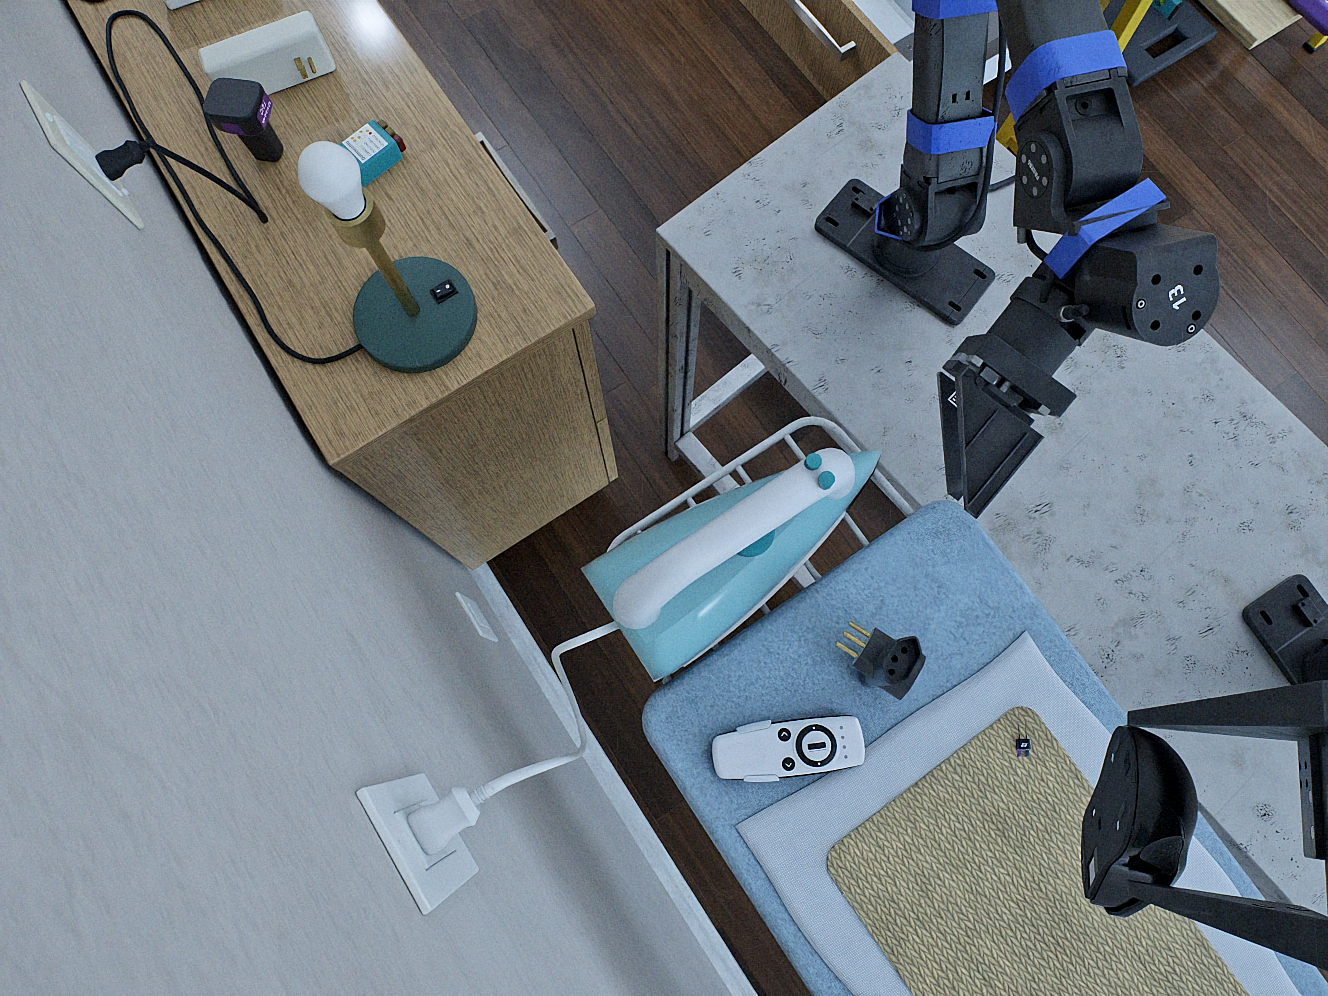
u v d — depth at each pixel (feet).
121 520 1.197
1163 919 2.100
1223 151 6.064
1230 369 2.829
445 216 2.936
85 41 3.283
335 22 3.159
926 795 2.182
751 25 6.344
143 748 0.919
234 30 3.152
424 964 1.248
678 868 4.806
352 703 1.662
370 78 3.090
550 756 3.600
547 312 2.839
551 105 6.153
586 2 6.402
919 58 2.285
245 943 0.878
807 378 2.818
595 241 5.857
